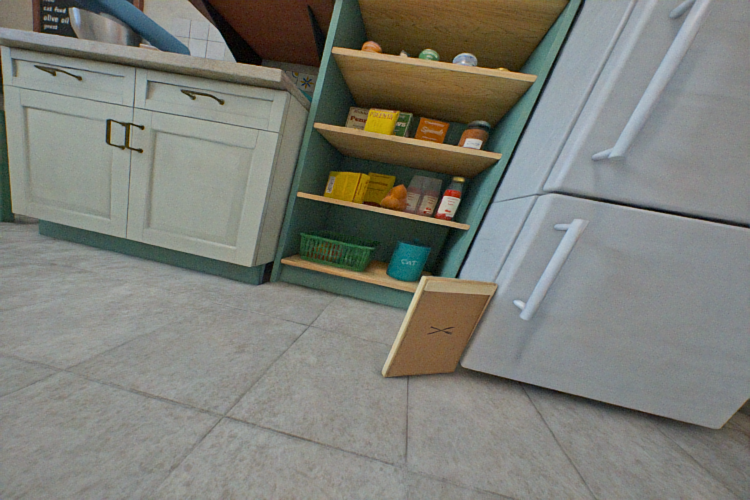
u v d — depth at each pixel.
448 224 0.771
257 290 0.799
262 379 0.429
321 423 0.366
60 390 0.338
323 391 0.429
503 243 0.556
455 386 0.513
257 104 0.652
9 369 0.354
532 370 0.514
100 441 0.287
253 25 0.845
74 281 0.631
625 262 0.442
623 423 0.501
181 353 0.453
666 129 0.389
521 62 0.863
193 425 0.326
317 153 0.849
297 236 0.939
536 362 0.508
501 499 0.310
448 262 0.880
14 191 0.812
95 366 0.388
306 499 0.270
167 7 1.064
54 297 0.546
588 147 0.409
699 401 0.482
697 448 0.471
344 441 0.346
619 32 0.419
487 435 0.404
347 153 1.037
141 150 0.716
